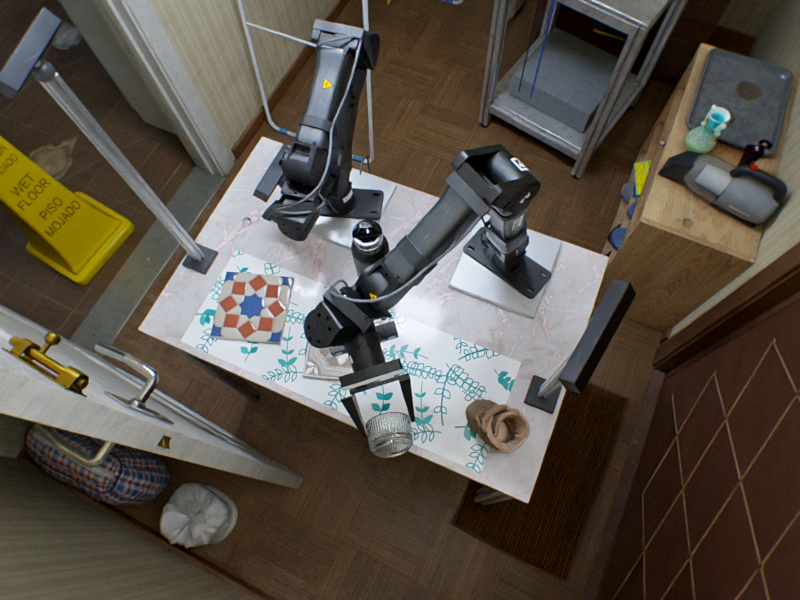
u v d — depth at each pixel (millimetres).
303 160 961
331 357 1108
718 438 1229
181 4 1646
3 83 639
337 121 1055
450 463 1030
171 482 1753
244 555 1662
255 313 1149
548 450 1742
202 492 1631
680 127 1532
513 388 1081
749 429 1109
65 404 581
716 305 1471
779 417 1018
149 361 1914
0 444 1662
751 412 1131
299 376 1104
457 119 2270
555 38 2090
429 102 2310
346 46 929
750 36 2314
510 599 1590
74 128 2332
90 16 1777
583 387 701
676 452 1433
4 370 488
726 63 1611
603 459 1725
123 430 702
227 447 1122
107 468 1488
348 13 2532
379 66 2398
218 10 1804
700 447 1302
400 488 1721
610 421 1769
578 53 2057
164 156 2255
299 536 1678
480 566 1627
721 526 1058
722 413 1262
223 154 2125
